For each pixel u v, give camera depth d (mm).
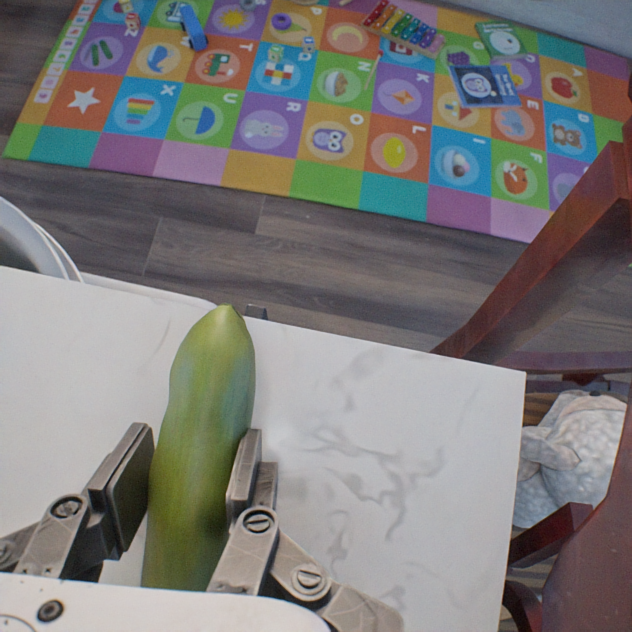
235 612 82
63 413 177
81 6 1356
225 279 1152
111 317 189
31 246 290
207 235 1180
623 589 126
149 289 474
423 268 1209
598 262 214
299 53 1364
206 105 1281
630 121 168
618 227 183
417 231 1237
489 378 197
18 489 167
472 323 394
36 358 181
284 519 174
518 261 287
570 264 222
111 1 1370
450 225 1244
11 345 182
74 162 1197
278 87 1320
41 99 1244
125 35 1333
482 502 182
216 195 1213
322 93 1327
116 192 1191
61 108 1241
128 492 133
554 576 162
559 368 495
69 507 115
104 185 1193
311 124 1292
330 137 1286
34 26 1328
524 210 1282
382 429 187
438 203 1259
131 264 1141
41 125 1220
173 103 1274
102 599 81
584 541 150
